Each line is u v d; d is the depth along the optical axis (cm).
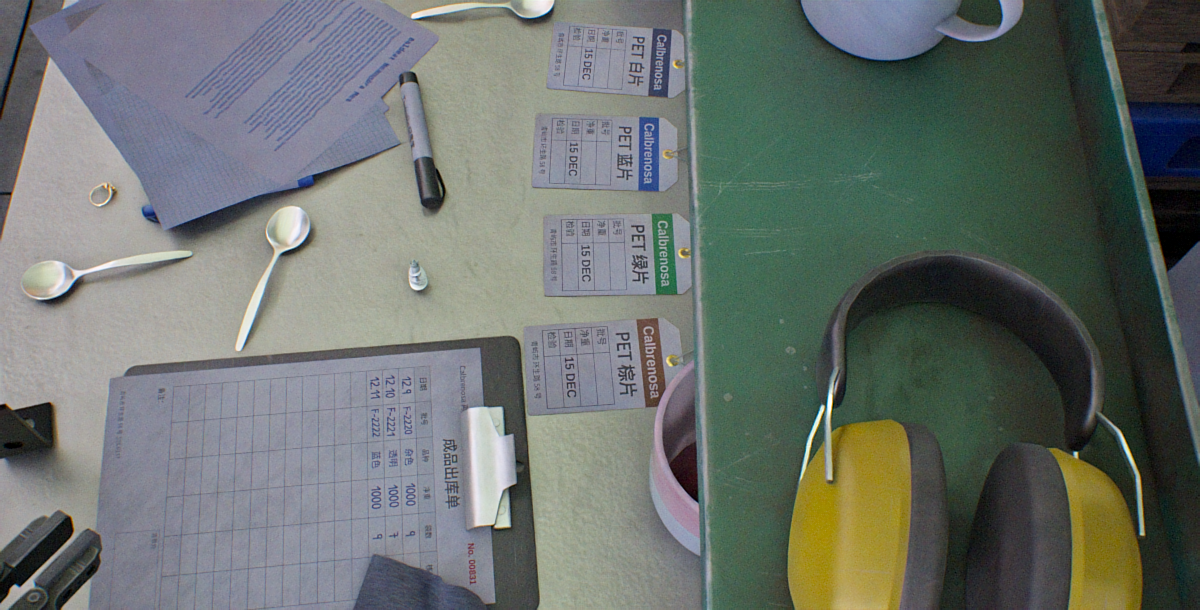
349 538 91.6
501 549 91.6
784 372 53.5
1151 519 50.9
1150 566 50.0
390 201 105.7
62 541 62.9
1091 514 42.7
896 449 44.1
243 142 107.7
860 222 57.1
